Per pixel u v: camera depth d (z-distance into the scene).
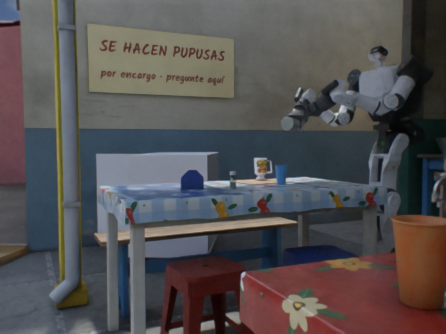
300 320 0.600
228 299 2.765
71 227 2.580
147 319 2.465
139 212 1.712
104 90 4.205
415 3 3.650
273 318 0.665
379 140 2.650
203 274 1.780
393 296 0.645
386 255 0.876
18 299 2.815
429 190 3.620
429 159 3.593
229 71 4.727
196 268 1.866
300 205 2.015
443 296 0.600
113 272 2.303
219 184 2.391
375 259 0.846
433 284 0.589
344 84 2.308
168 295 1.927
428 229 0.579
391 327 0.538
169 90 4.465
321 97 2.341
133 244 1.743
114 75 4.237
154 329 2.333
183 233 2.598
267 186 2.266
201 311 1.752
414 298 0.598
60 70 2.550
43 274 3.340
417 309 0.596
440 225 0.576
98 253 3.951
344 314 0.577
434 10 3.739
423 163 3.635
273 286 0.687
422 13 3.687
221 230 2.701
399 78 2.368
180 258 2.720
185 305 1.762
